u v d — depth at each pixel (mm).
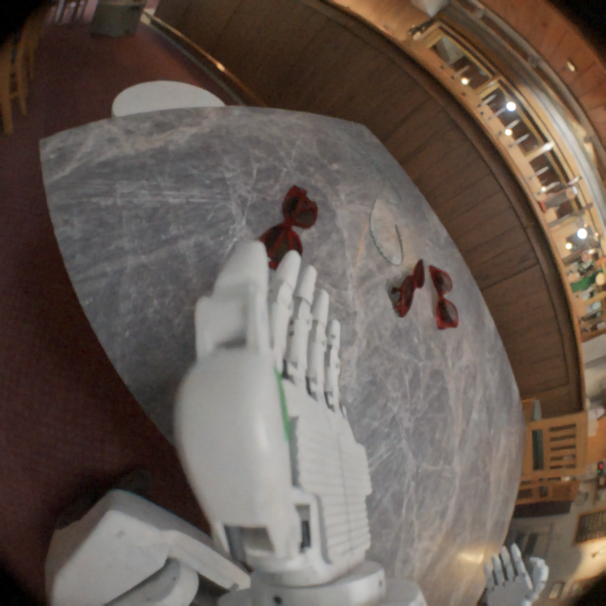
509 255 1118
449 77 1650
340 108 1265
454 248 678
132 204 189
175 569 259
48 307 560
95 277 154
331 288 297
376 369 294
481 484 374
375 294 343
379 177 525
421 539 236
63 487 389
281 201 303
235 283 61
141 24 1296
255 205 276
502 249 1132
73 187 154
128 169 195
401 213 513
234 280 60
